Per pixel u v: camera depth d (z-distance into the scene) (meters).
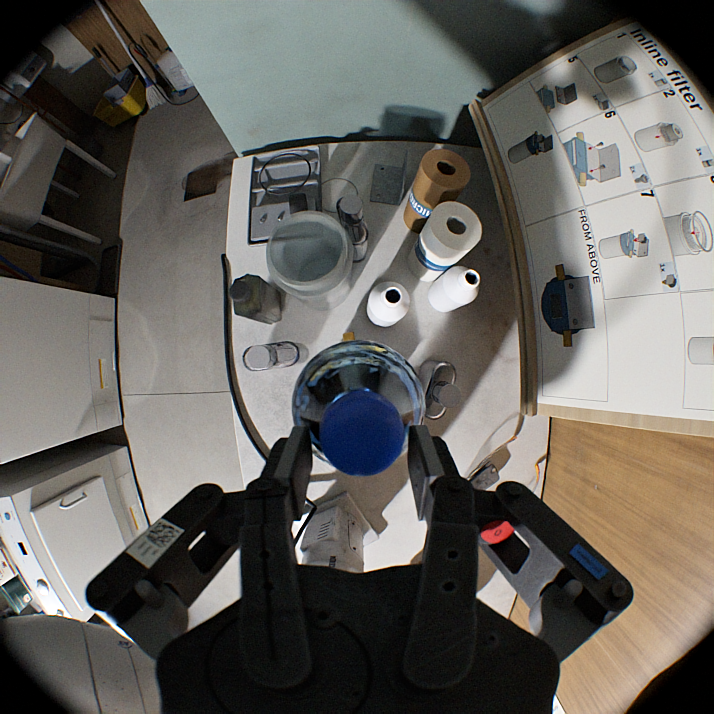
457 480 0.084
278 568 0.053
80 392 0.981
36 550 0.486
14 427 0.558
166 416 1.305
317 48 0.237
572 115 0.177
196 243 1.267
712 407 0.106
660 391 0.162
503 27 0.158
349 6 0.160
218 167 1.247
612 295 0.205
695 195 0.089
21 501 0.504
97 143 1.140
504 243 0.464
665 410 0.156
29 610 0.462
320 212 0.457
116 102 0.929
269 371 0.480
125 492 1.187
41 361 0.742
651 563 0.168
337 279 0.473
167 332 1.287
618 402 0.207
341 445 0.097
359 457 0.097
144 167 1.249
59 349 0.854
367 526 0.475
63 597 0.502
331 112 0.392
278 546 0.059
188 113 1.229
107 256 1.273
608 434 0.317
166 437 1.309
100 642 0.071
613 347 0.211
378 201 0.463
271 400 0.482
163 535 0.061
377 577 0.057
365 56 0.258
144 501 1.331
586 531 0.329
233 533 0.080
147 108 1.225
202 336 1.285
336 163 0.463
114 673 0.056
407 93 0.342
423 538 0.489
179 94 1.199
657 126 0.092
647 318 0.172
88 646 0.060
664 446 0.202
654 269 0.156
